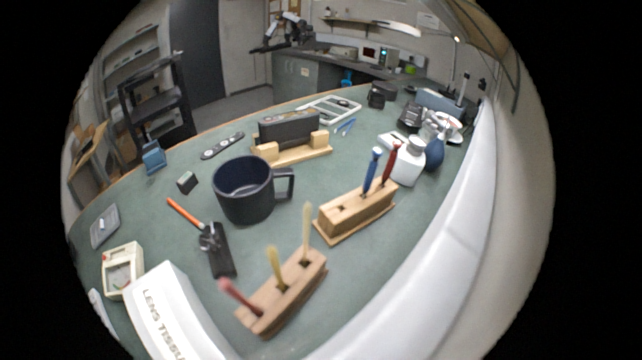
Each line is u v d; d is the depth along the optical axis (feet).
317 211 1.118
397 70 4.034
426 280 0.292
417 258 0.419
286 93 6.978
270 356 0.570
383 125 1.893
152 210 1.043
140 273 0.679
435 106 2.221
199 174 1.300
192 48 6.749
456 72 3.614
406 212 1.121
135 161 5.821
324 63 5.185
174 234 0.945
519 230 0.196
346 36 5.646
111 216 0.933
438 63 3.904
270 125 1.220
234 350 0.559
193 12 5.334
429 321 0.233
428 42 3.736
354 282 0.829
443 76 4.011
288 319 0.701
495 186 0.484
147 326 0.406
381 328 0.239
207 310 0.684
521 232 0.183
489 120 1.030
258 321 0.559
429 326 0.226
